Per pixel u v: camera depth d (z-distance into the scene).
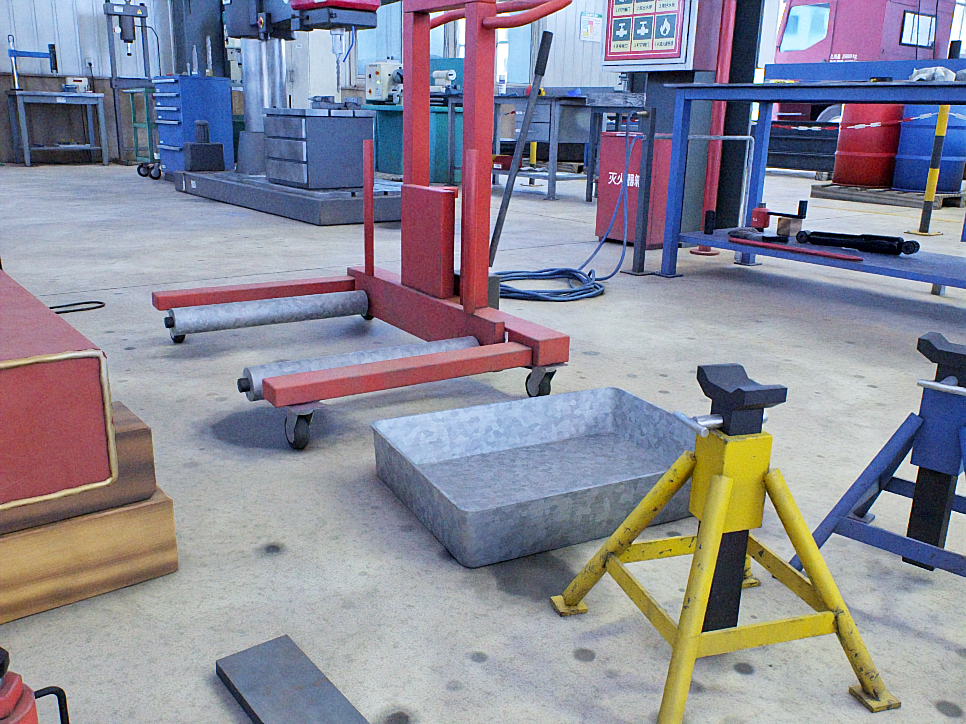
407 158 2.573
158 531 1.318
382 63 9.309
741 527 1.105
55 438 1.018
